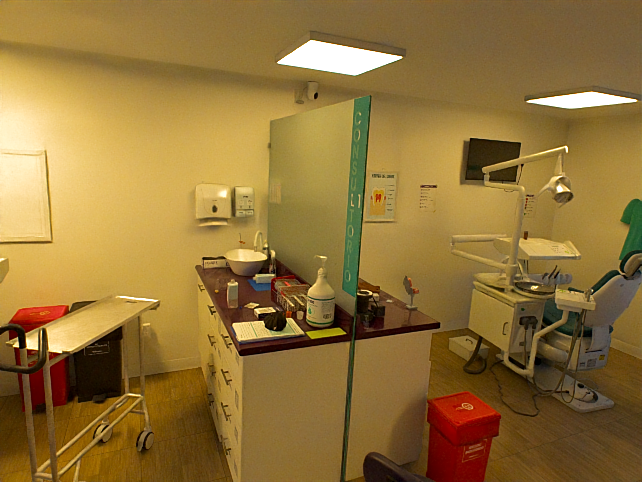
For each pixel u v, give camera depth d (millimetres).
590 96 3216
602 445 2840
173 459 2497
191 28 2180
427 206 4285
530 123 4641
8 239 2862
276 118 3472
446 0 1650
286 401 2128
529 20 1816
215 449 2602
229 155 3375
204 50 2611
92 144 2971
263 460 2141
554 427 3015
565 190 3337
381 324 2350
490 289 3541
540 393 3450
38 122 2818
